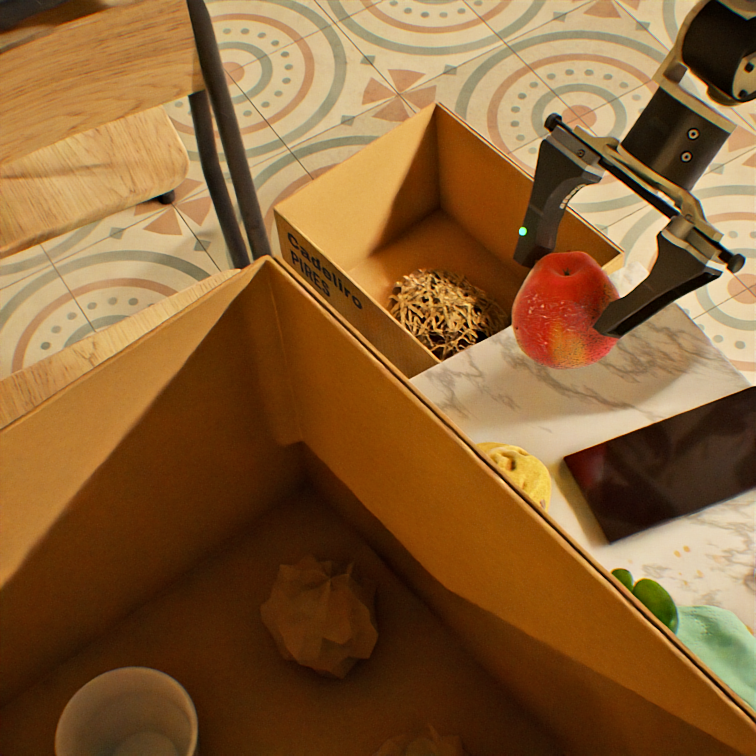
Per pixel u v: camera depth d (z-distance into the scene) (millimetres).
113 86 1356
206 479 968
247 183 1485
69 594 948
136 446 890
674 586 1006
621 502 1036
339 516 1049
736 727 692
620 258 1830
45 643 967
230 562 1035
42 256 2181
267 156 2263
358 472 953
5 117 1326
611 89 2292
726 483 1039
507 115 2276
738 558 1014
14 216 1618
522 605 841
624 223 2140
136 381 848
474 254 2122
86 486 883
